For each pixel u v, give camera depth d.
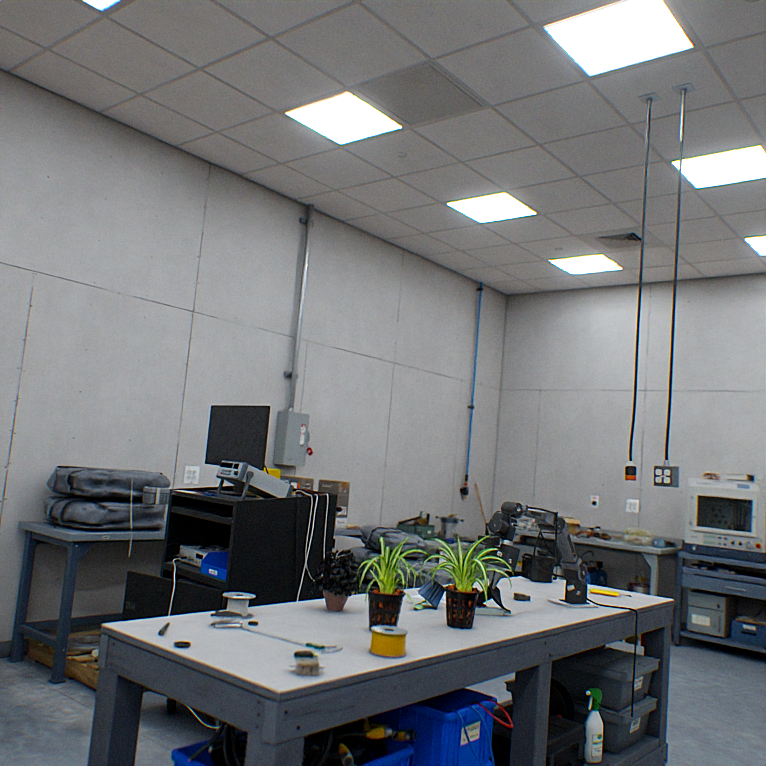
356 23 3.813
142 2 3.794
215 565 3.855
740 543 6.574
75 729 3.598
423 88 4.401
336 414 6.923
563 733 2.758
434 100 4.532
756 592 6.420
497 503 8.942
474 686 4.916
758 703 5.107
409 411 7.759
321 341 6.773
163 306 5.513
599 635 2.839
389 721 2.281
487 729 2.319
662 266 7.499
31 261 4.772
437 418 8.136
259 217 6.217
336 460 6.922
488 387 8.929
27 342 4.752
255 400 6.182
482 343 8.829
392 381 7.547
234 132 5.243
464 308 8.540
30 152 4.768
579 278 8.218
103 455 5.149
